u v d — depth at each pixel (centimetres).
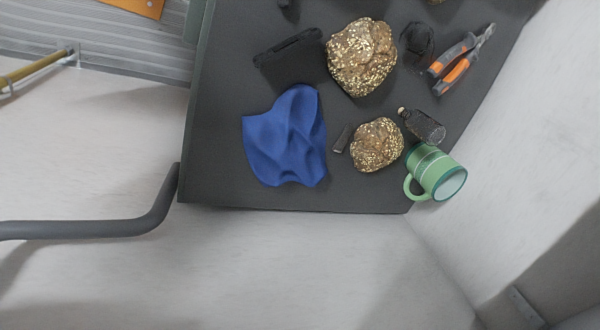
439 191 50.1
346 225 59.4
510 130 46.9
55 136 47.4
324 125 42.0
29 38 72.2
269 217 52.8
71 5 72.4
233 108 36.0
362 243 55.7
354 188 54.2
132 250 35.0
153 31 88.2
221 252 41.3
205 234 43.2
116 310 26.9
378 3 32.8
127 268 32.4
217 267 38.6
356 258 51.0
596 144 31.8
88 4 74.5
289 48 29.0
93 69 82.4
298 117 38.2
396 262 53.8
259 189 46.4
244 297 35.9
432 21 36.5
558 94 37.9
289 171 41.9
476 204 52.3
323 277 44.1
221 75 32.8
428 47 39.1
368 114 43.7
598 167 31.3
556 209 36.6
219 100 34.7
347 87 36.7
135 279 31.6
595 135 32.0
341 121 42.9
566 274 33.0
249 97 35.7
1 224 22.9
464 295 50.6
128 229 31.7
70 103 59.8
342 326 36.7
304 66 35.4
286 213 55.8
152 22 86.4
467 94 48.2
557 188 36.9
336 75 35.5
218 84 33.3
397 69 40.0
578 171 33.9
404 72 40.8
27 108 50.4
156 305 29.9
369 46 32.6
